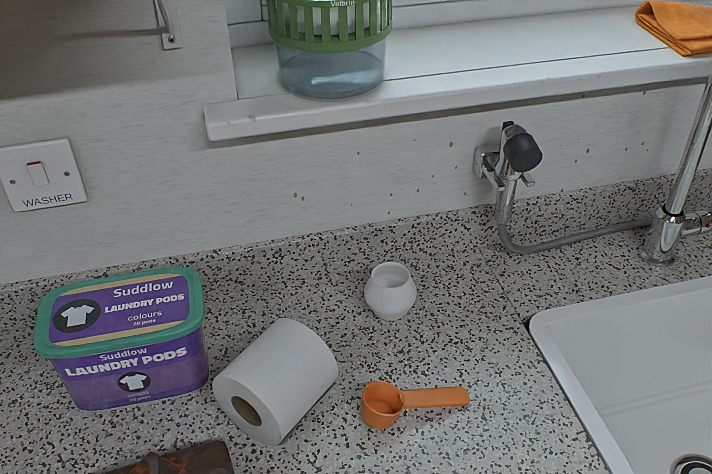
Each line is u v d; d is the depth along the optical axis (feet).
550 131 2.932
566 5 3.075
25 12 2.102
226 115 2.373
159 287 2.484
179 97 2.417
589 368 3.109
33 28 2.139
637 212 3.324
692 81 2.948
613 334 2.988
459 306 2.910
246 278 2.969
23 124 2.333
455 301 2.934
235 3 2.707
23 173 2.411
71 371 2.326
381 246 3.045
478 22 2.999
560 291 2.972
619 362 3.142
